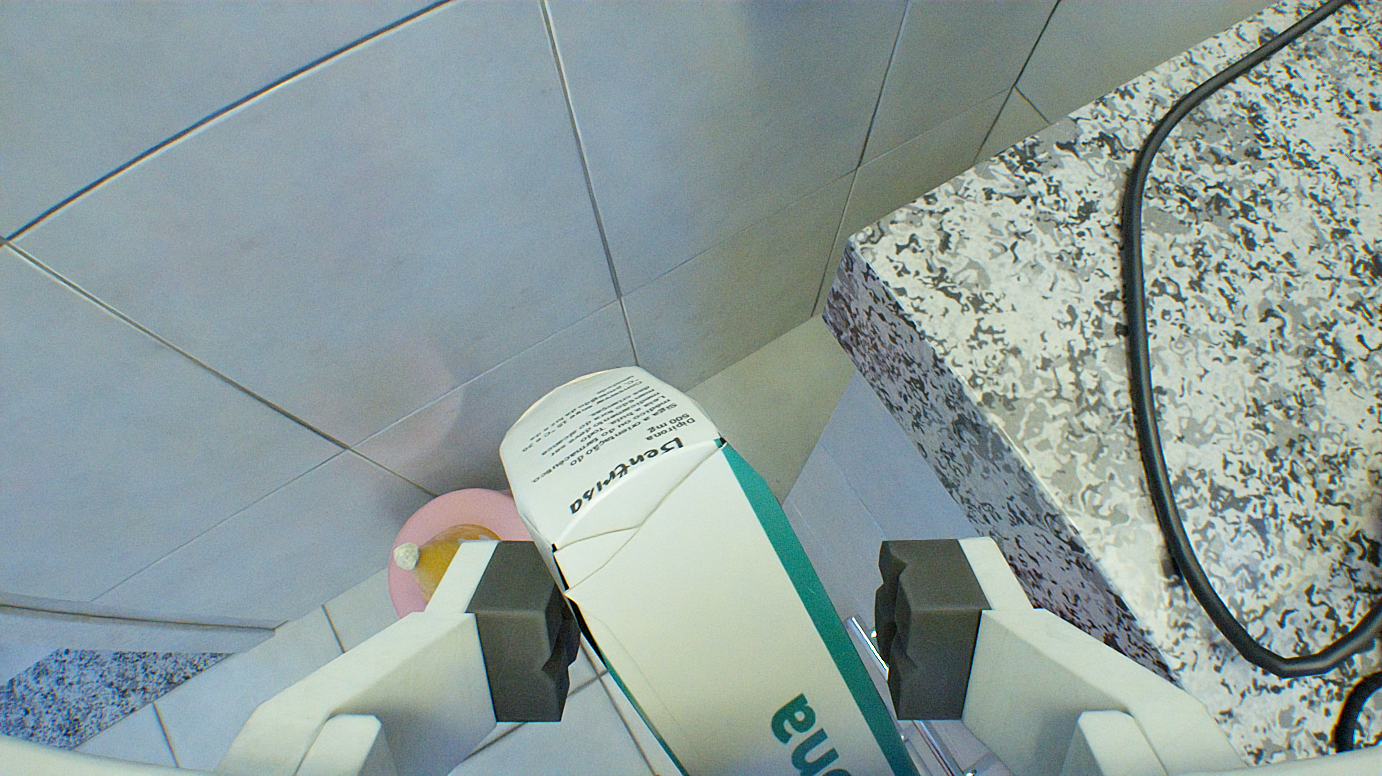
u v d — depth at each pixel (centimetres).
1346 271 25.8
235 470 60.8
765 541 7.3
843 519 60.4
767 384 115.1
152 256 38.0
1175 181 26.9
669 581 7.0
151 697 97.5
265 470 63.7
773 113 62.0
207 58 30.9
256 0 30.1
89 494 51.1
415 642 7.8
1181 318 25.0
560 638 9.4
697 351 101.6
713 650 7.3
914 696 8.9
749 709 7.6
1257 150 27.5
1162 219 26.3
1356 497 22.9
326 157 39.9
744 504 7.2
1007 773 56.0
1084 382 24.1
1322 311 25.2
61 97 27.9
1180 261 25.7
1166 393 24.0
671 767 96.9
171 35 29.0
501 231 54.9
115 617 70.8
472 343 66.2
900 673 8.9
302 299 48.4
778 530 7.3
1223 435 23.6
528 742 97.5
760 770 7.8
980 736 8.7
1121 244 25.9
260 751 6.3
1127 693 6.9
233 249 41.3
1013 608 8.3
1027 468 23.2
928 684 8.8
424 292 55.8
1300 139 27.8
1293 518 22.6
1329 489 23.0
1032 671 7.8
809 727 7.9
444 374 68.0
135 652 99.4
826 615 7.7
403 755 7.7
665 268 75.0
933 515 41.5
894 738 8.4
